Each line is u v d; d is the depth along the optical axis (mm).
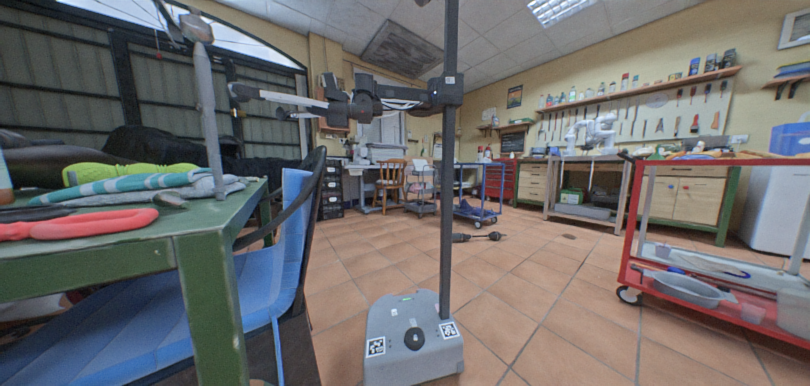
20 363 287
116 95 1806
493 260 1457
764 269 1136
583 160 2383
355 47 2891
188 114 2095
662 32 2280
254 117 2441
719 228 1723
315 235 1943
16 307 845
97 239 148
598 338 801
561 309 962
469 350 744
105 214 183
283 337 392
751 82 1878
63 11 1579
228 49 2192
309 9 2190
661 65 2304
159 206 254
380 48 2835
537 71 3384
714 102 2023
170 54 1977
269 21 2387
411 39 2620
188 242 171
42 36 1565
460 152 4964
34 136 1587
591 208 2224
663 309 968
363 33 2582
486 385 626
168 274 519
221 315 191
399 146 3095
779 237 1526
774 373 670
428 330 658
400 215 2748
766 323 740
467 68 3486
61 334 336
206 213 228
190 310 177
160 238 161
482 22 2367
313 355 432
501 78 3871
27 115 1561
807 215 1031
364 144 3043
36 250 128
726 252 1629
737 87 1937
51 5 1545
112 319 369
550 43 2760
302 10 2205
